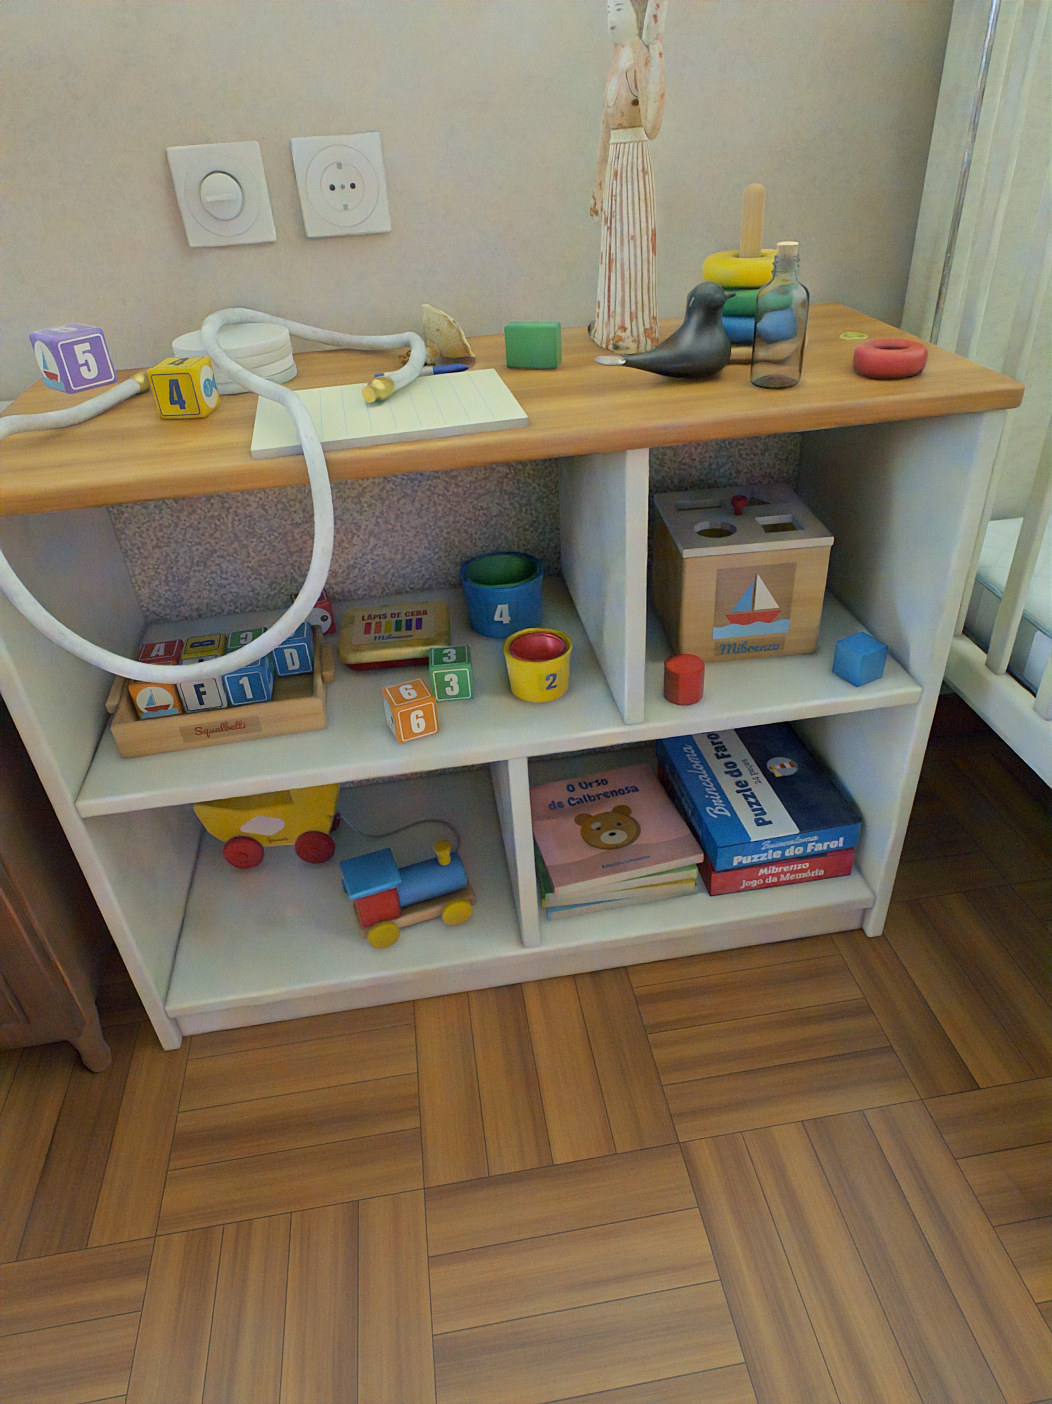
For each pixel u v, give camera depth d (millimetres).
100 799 782
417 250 894
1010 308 952
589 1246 783
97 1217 828
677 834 1021
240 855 1076
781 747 1101
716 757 1093
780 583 860
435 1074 928
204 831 1157
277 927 1015
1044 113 855
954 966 1001
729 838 976
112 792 788
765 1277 755
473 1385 704
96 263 860
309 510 1000
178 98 800
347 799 1193
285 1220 816
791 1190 812
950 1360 699
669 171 889
